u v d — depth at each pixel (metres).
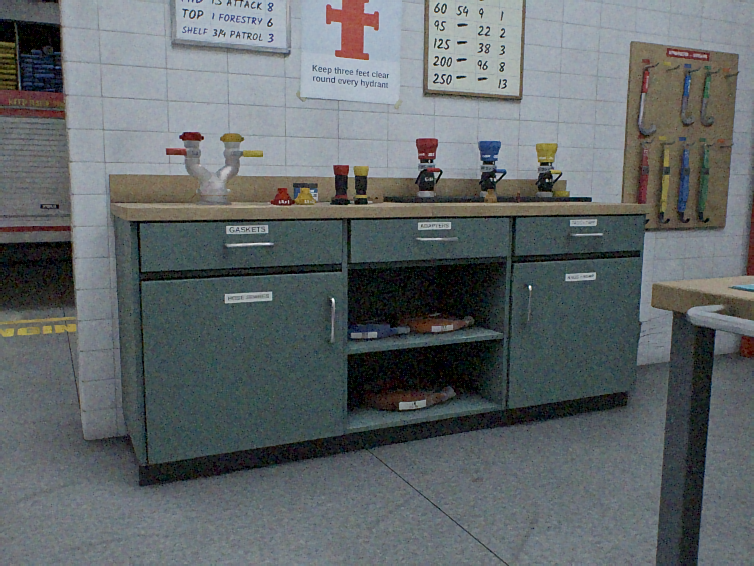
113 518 1.957
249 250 2.155
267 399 2.245
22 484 2.173
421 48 2.898
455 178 3.027
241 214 2.126
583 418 2.830
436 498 2.097
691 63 3.516
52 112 5.284
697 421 0.938
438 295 3.057
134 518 1.958
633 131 3.414
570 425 2.746
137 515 1.975
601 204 2.722
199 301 2.111
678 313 0.937
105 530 1.889
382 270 2.930
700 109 3.584
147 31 2.445
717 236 3.792
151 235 2.026
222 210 2.100
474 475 2.265
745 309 0.824
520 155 3.177
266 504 2.049
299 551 1.788
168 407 2.114
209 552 1.780
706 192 3.622
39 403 2.971
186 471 2.221
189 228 2.069
